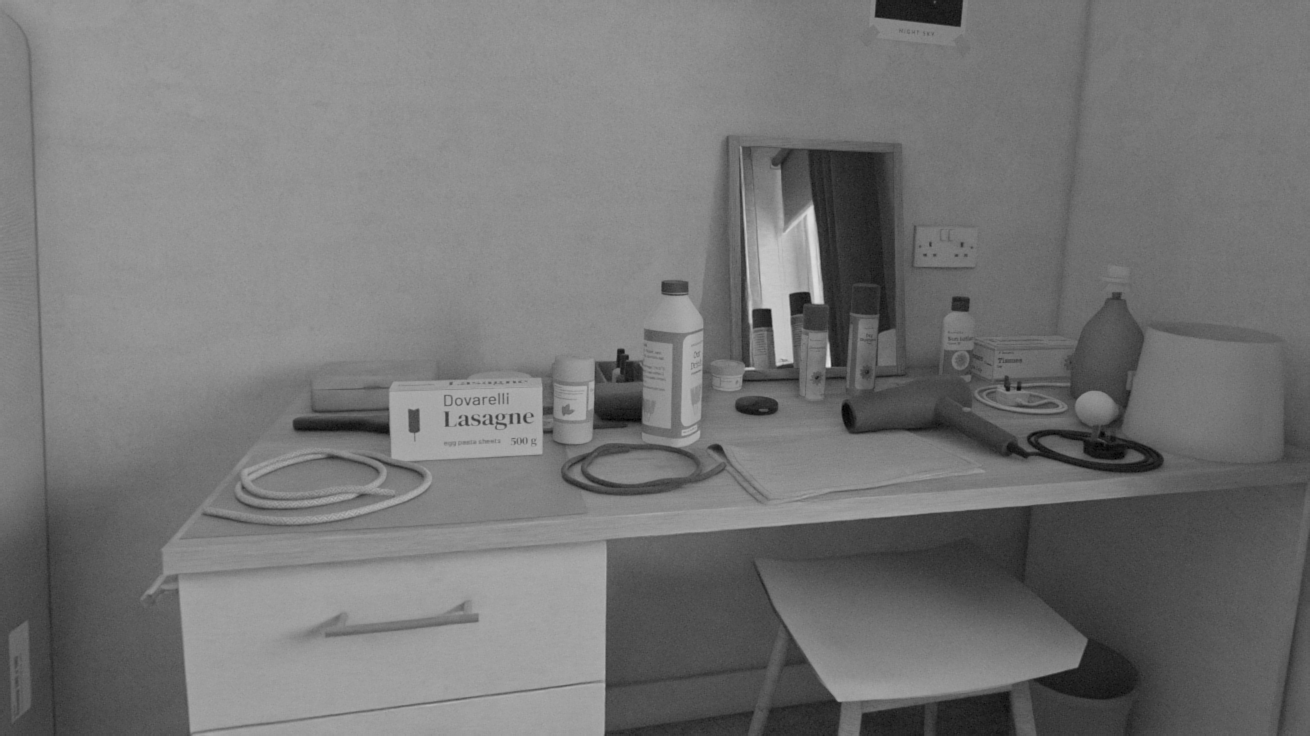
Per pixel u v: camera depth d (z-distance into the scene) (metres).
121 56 1.299
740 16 1.540
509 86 1.455
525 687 0.961
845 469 1.090
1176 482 1.126
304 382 1.448
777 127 1.593
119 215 1.334
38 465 1.253
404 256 1.456
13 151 1.199
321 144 1.393
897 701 1.217
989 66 1.688
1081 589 1.717
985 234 1.750
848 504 0.998
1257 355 1.171
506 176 1.479
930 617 1.313
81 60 1.286
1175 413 1.211
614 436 1.204
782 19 1.561
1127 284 1.461
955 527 1.854
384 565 0.895
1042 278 1.805
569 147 1.499
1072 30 1.724
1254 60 1.350
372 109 1.404
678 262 1.587
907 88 1.650
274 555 0.835
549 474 1.041
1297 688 1.288
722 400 1.420
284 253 1.406
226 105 1.347
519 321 1.527
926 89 1.661
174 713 1.484
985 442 1.187
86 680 1.437
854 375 1.449
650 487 0.990
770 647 1.782
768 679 1.481
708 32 1.529
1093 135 1.718
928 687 1.146
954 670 1.172
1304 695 1.277
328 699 0.904
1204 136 1.448
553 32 1.459
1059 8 1.708
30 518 1.230
